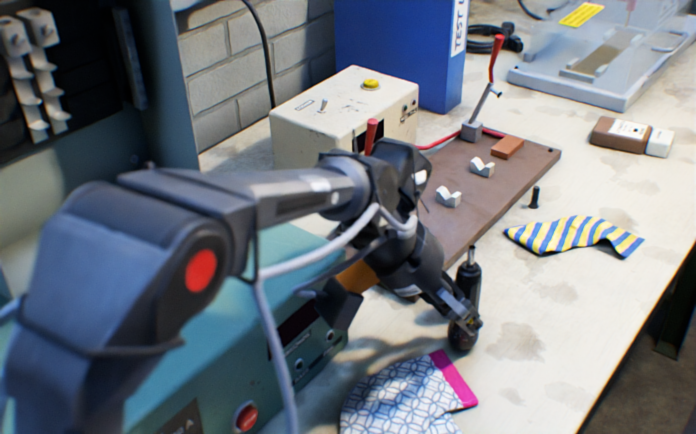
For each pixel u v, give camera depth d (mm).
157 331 374
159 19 702
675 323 2052
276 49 1357
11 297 658
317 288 763
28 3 649
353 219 627
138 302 363
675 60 1528
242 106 1336
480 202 1084
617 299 933
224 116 1307
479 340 876
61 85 701
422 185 717
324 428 773
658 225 1061
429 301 772
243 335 683
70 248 383
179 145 790
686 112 1342
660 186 1144
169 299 376
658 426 1869
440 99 1340
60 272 381
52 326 373
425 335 884
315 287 759
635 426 1869
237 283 739
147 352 373
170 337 386
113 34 743
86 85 721
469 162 1178
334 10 1393
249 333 689
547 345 868
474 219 1049
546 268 985
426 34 1289
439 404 777
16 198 720
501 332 887
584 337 879
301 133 1078
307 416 786
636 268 983
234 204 416
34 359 371
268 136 1294
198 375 647
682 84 1436
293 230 812
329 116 1087
